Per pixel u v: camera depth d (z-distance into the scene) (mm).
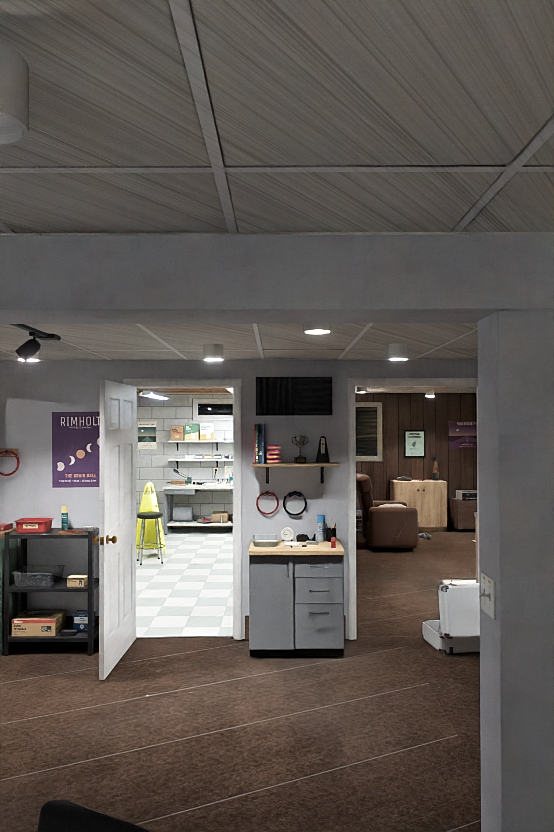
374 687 4086
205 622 5438
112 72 935
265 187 1391
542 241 1728
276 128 1118
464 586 4643
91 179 1343
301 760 3200
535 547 1744
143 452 10436
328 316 1837
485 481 1860
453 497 10418
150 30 836
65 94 997
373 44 871
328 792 2921
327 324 2850
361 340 3926
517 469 1748
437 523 9977
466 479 10422
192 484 9908
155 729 3529
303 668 4407
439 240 1728
